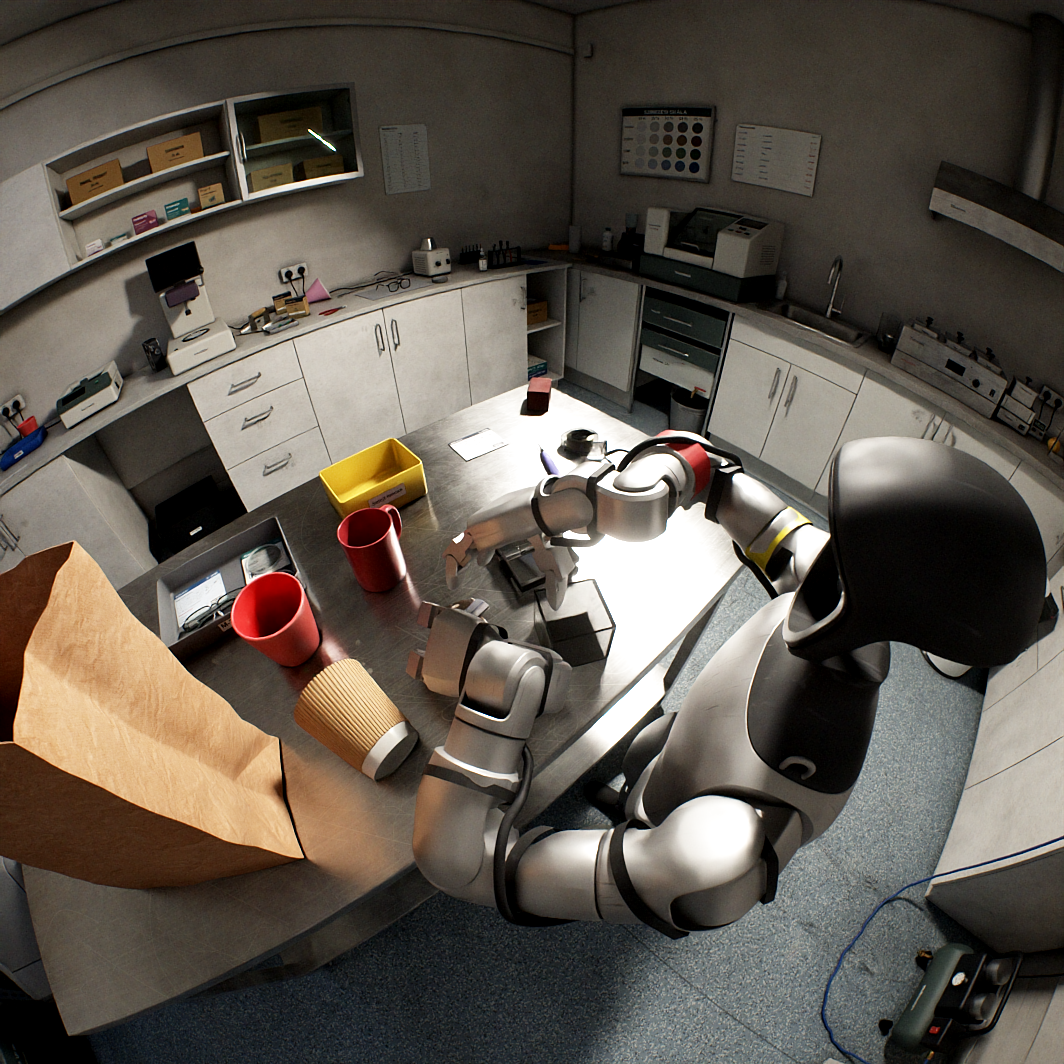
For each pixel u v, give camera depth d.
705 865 0.186
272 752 0.421
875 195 1.303
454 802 0.266
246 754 0.370
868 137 1.136
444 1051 0.608
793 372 1.745
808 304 1.934
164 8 0.530
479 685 0.305
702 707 0.308
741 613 1.625
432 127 1.796
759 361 1.858
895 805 0.990
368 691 0.423
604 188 2.461
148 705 0.242
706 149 1.795
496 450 0.867
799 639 0.203
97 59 0.508
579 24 1.664
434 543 0.684
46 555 0.190
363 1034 0.620
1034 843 0.430
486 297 2.135
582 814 1.126
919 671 1.341
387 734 0.393
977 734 1.080
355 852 0.362
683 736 0.309
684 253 1.859
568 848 0.234
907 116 0.918
